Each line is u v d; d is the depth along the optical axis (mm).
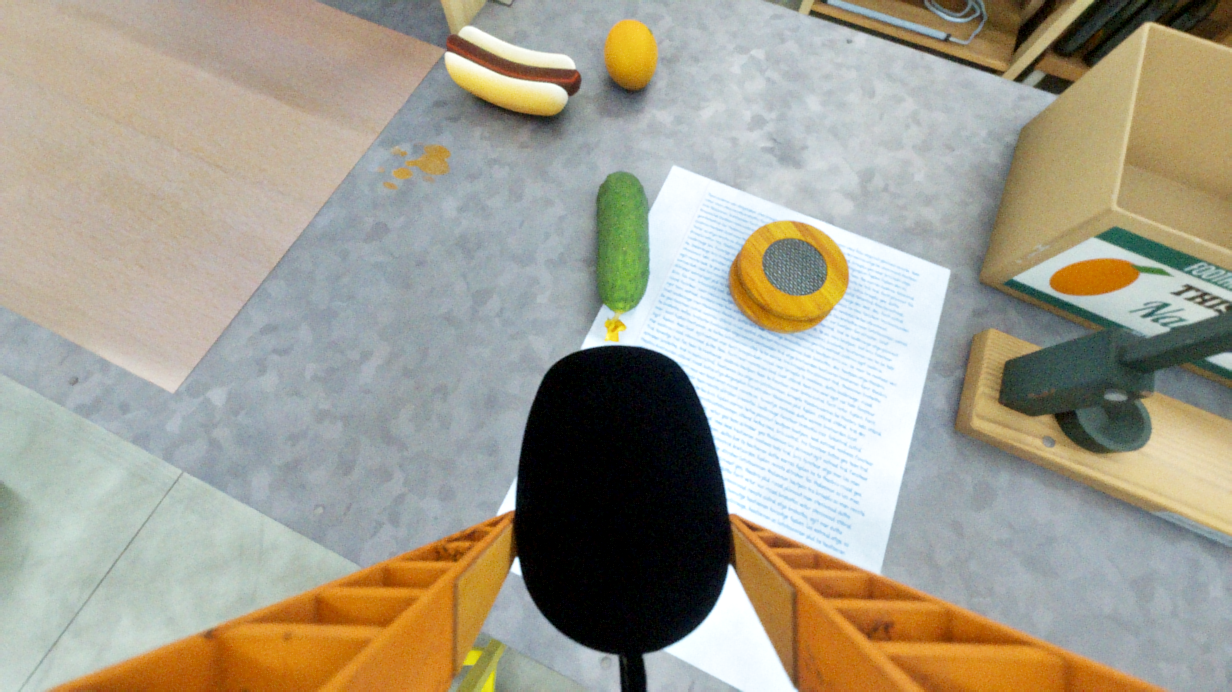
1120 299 354
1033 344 366
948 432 362
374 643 61
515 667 1038
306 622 76
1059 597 325
